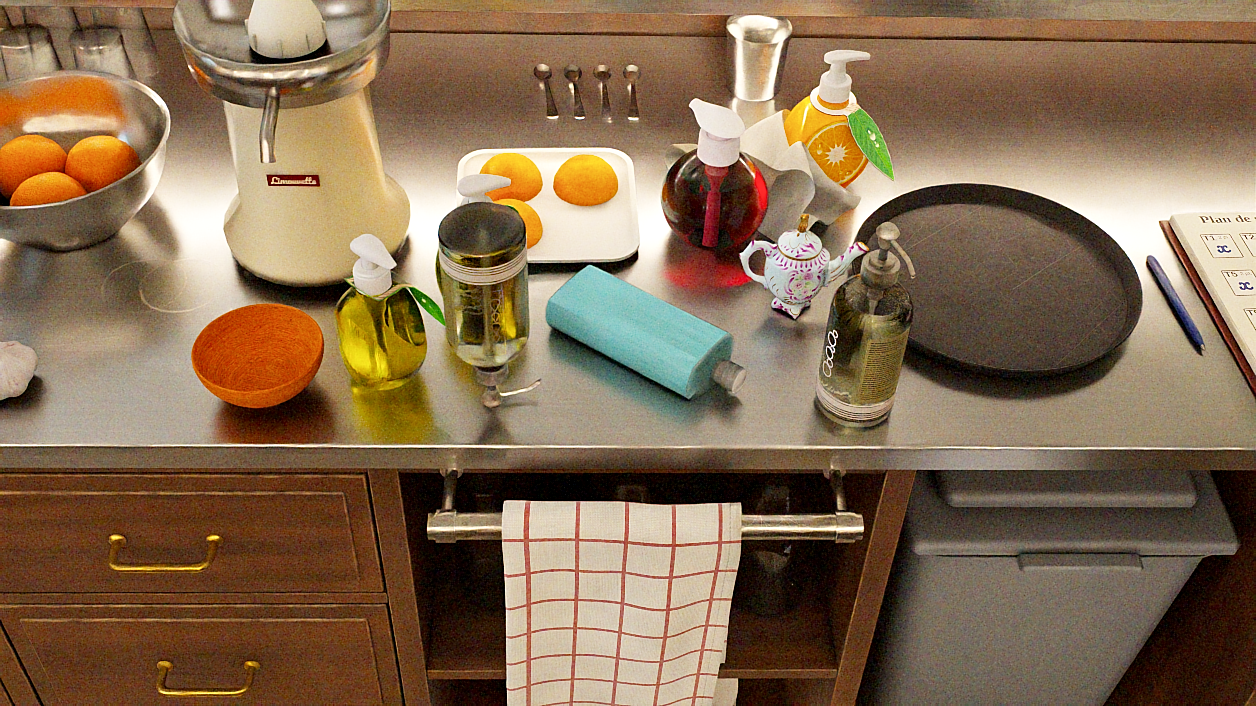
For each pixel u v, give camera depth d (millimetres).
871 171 1573
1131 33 1788
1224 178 1581
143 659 1511
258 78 1209
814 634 1598
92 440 1245
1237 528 1653
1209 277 1426
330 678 1545
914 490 1582
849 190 1545
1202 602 1745
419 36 1756
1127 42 1792
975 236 1486
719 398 1304
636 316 1324
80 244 1410
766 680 1981
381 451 1254
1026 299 1413
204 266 1422
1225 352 1370
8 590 1423
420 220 1486
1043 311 1401
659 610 1302
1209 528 1553
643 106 1655
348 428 1264
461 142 1592
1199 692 1753
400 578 1423
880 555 1412
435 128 1611
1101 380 1336
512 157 1511
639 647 1348
